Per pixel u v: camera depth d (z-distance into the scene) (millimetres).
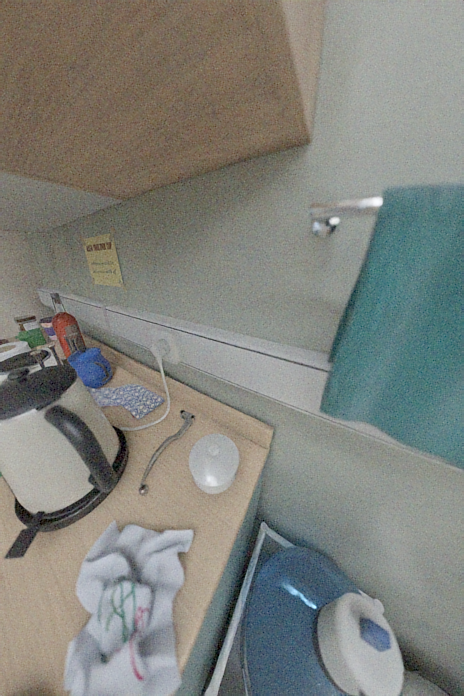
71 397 240
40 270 912
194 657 196
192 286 355
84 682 125
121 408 460
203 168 245
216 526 248
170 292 396
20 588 183
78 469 244
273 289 269
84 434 197
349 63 147
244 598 366
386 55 134
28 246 884
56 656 145
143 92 123
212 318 356
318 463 339
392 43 129
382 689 137
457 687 346
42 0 68
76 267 630
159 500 277
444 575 271
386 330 139
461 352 117
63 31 81
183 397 466
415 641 368
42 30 80
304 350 269
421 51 123
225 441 314
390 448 253
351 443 286
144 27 83
